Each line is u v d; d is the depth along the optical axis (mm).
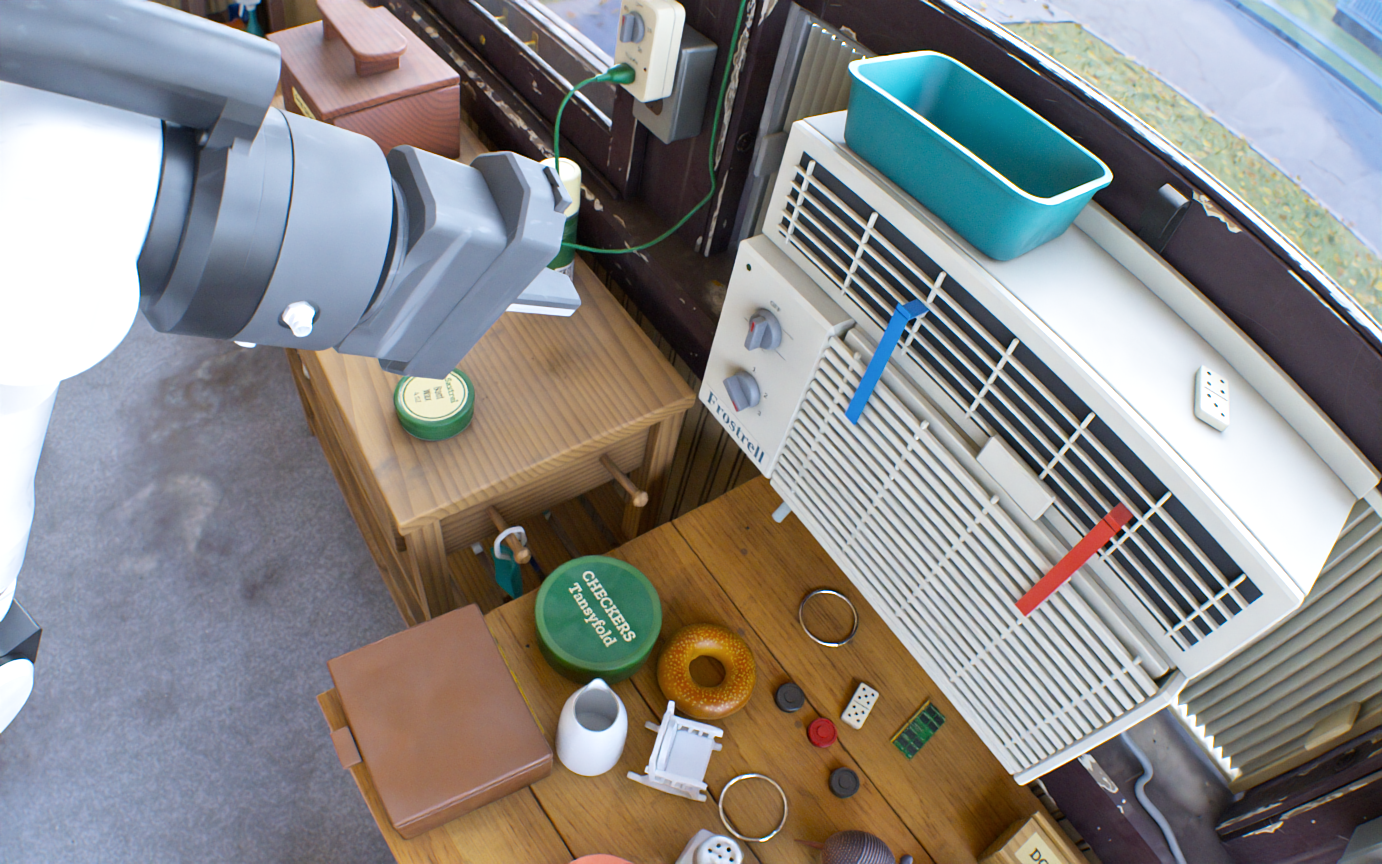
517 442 822
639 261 931
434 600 915
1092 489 454
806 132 555
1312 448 437
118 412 1702
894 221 519
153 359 1820
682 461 1168
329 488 1687
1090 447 449
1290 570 367
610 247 1065
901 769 760
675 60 738
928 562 584
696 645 786
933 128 469
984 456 513
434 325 333
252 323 250
